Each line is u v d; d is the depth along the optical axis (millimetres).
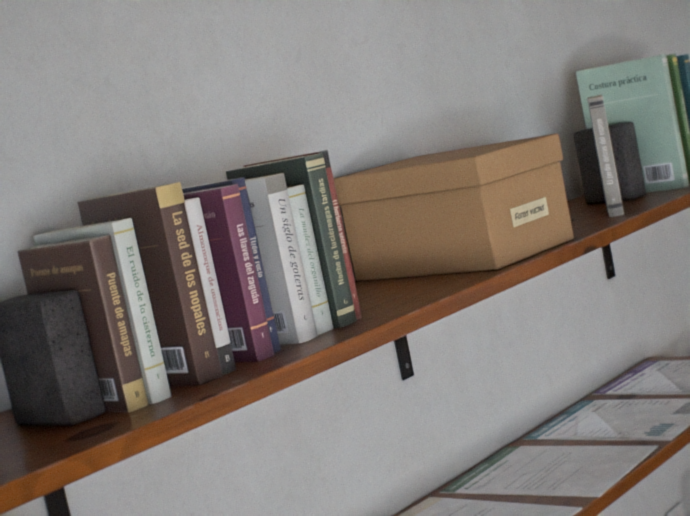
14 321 1271
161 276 1332
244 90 1751
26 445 1210
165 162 1632
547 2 2376
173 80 1653
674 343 2655
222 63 1723
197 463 1632
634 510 2475
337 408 1843
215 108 1707
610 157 1984
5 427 1319
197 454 1634
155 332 1294
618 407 2231
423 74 2064
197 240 1346
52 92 1506
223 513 1659
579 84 2273
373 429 1900
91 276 1258
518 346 2210
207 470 1644
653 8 2707
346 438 1853
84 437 1193
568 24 2428
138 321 1278
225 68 1727
